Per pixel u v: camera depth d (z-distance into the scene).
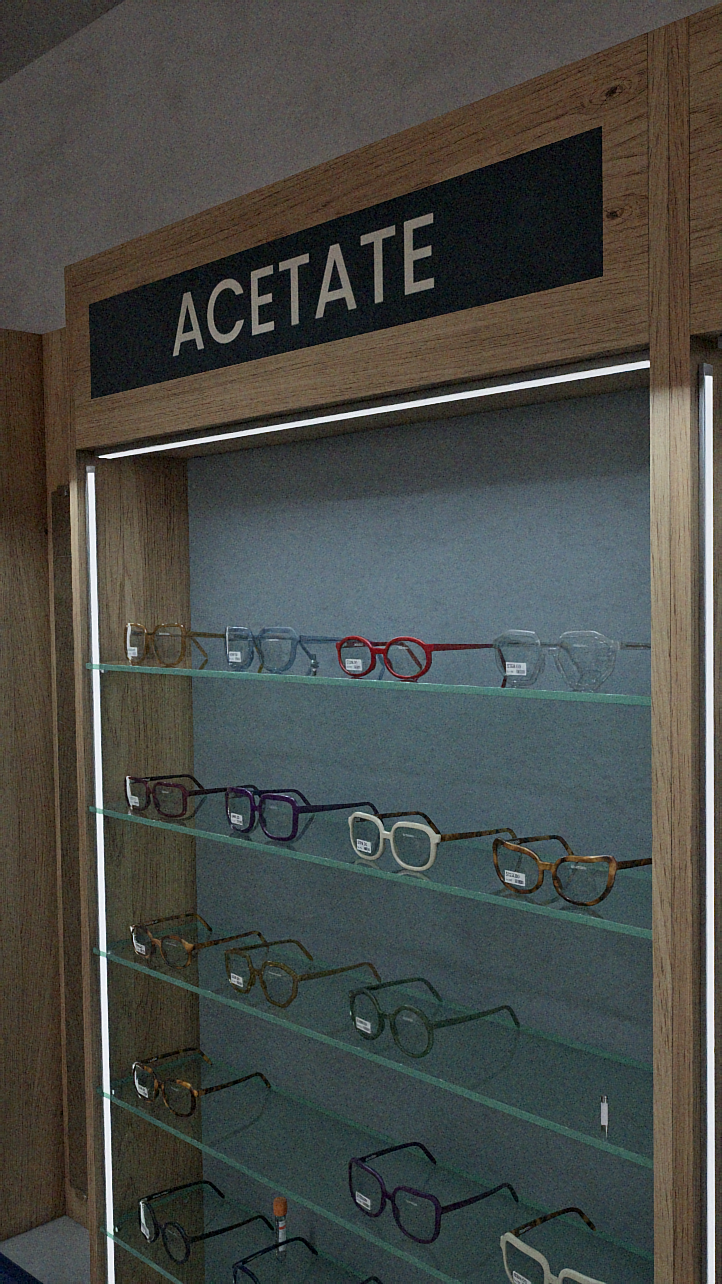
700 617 0.932
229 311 1.319
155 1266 1.517
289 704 1.549
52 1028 2.005
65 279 1.565
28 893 1.969
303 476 1.511
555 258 1.002
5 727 1.934
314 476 1.496
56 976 2.008
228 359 1.324
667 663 0.941
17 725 1.949
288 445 1.529
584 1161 1.239
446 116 1.082
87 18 1.847
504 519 1.280
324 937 1.518
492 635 1.299
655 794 0.954
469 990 1.344
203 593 1.673
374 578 1.427
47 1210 2.005
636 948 1.183
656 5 1.150
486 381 1.087
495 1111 1.324
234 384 1.319
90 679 1.584
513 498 1.270
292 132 1.535
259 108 1.580
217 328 1.336
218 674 1.370
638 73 0.938
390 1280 1.457
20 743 1.953
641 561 1.160
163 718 1.669
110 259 1.487
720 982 0.968
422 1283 1.417
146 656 1.647
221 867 1.669
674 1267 0.960
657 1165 0.967
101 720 1.594
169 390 1.408
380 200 1.147
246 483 1.594
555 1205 1.269
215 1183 1.710
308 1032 1.282
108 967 1.615
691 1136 0.944
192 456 1.662
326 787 1.504
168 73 1.722
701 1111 0.950
